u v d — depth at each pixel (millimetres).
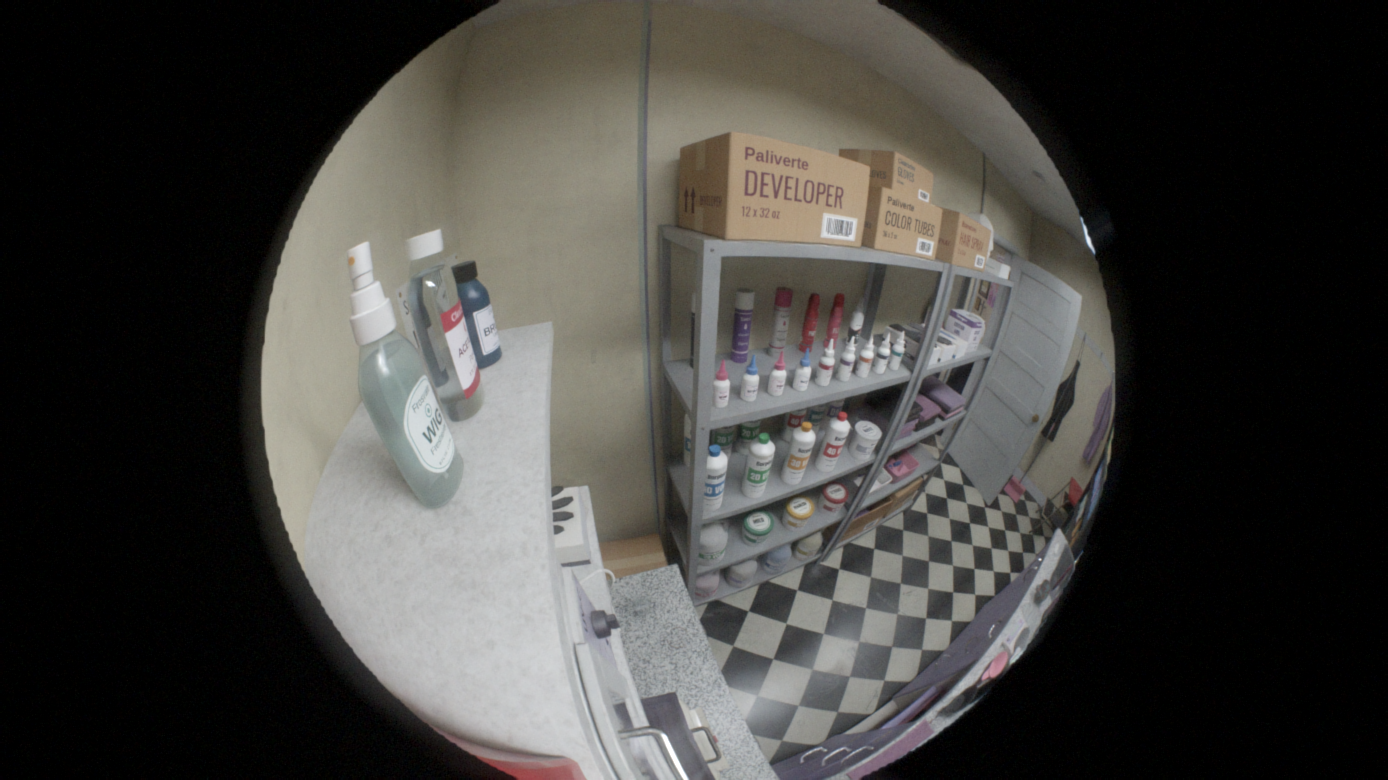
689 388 939
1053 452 1711
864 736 563
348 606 82
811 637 1411
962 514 1988
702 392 754
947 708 320
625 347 1025
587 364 1010
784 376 883
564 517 494
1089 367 1184
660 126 704
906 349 1171
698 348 699
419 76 213
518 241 749
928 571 1638
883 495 1605
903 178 682
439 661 90
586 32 469
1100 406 977
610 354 1020
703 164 615
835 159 579
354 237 237
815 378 979
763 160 538
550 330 431
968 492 2172
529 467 220
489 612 126
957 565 1612
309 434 158
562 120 615
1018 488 2034
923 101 789
